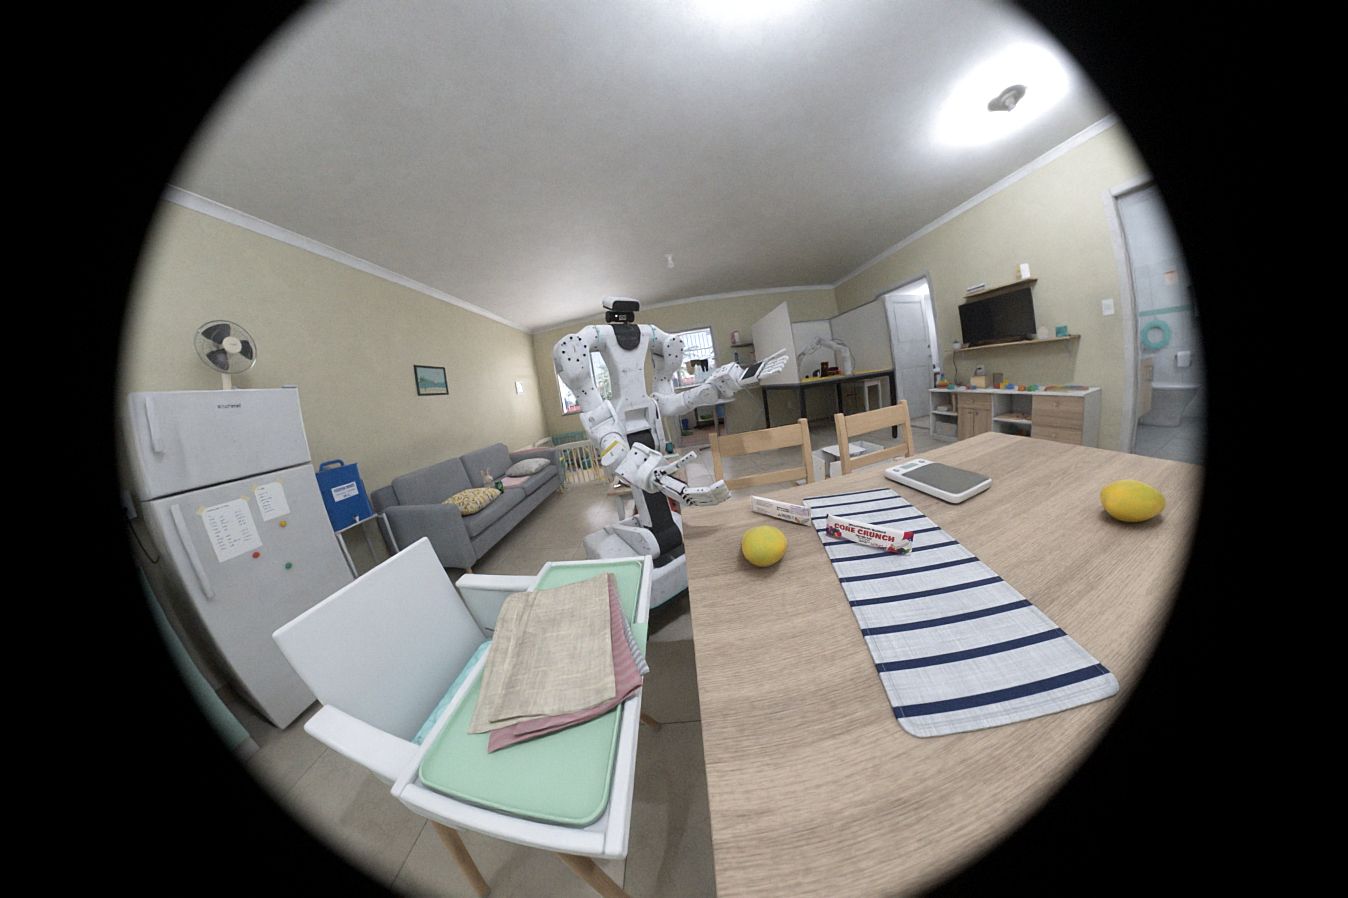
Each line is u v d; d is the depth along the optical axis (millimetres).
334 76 345
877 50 553
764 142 1197
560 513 2476
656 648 892
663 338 1048
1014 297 1328
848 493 542
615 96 844
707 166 1403
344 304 1246
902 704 132
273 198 580
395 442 1641
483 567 1584
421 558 397
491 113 770
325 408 1114
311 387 1030
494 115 785
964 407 1887
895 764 94
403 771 102
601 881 148
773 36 580
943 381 2194
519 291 2762
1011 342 1503
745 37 594
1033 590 158
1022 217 1100
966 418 1877
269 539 506
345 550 903
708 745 150
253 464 502
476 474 2267
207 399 367
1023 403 1464
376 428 1487
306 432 981
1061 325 1054
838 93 810
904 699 135
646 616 322
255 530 466
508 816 91
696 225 2130
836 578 316
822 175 1471
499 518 1811
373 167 761
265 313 748
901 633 197
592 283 3033
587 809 104
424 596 369
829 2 415
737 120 1039
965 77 533
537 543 1906
